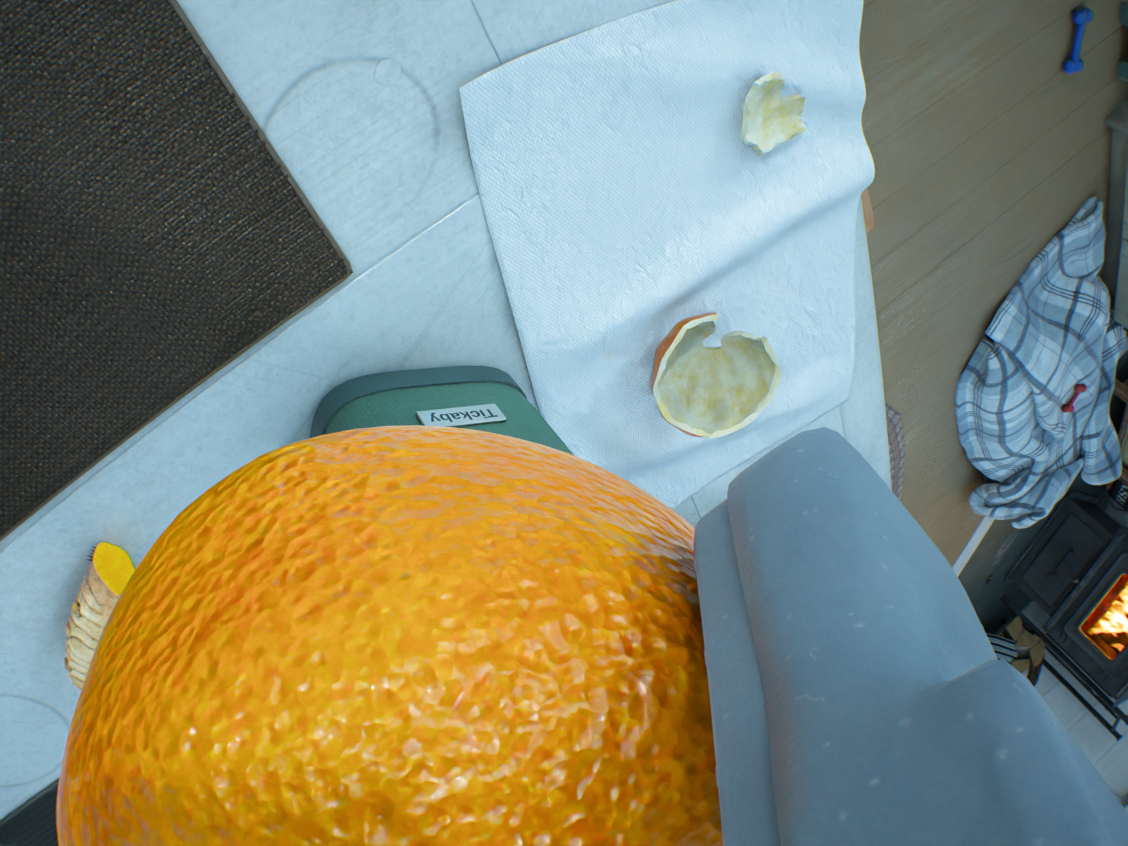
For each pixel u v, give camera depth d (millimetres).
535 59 308
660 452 463
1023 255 2015
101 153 252
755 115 368
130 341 295
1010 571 3312
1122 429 2803
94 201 260
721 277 419
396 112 297
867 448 592
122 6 229
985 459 2401
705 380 447
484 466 62
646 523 62
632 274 393
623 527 59
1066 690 3527
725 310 438
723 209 396
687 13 326
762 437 518
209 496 64
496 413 346
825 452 51
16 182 243
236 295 306
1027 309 2100
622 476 472
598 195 360
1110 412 2942
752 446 519
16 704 363
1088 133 1864
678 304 417
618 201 366
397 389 348
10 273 258
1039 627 3747
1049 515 3210
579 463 69
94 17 227
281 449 67
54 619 348
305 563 53
